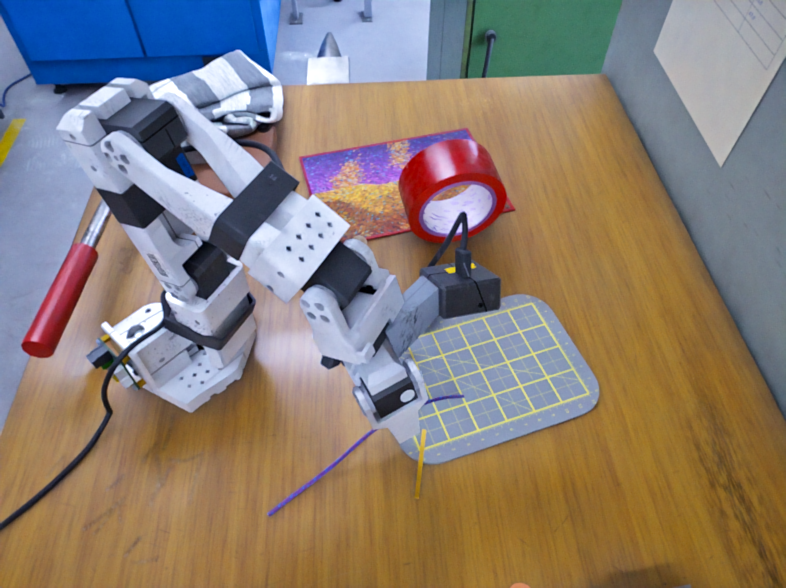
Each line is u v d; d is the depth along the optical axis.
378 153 0.702
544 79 0.803
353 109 0.760
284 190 0.342
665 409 0.496
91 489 0.454
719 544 0.429
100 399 0.502
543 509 0.445
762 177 0.514
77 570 0.418
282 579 0.414
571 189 0.666
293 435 0.482
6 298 1.713
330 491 0.453
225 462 0.467
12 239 1.859
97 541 0.430
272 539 0.431
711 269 0.597
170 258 0.388
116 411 0.495
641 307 0.562
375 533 0.434
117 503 0.447
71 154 2.117
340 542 0.430
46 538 0.432
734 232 0.557
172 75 2.291
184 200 0.320
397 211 0.641
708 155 0.592
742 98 0.533
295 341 0.538
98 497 0.450
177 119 0.335
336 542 0.430
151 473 0.462
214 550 0.426
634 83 0.744
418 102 0.770
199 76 0.758
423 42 2.597
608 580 0.414
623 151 0.708
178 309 0.430
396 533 0.434
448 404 0.496
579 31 1.273
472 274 0.394
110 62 2.235
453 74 1.433
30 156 2.112
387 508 0.445
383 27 2.678
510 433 0.480
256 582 0.413
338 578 0.415
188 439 0.479
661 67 0.676
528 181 0.674
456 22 1.353
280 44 2.586
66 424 0.488
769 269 0.511
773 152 0.498
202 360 0.508
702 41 0.591
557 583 0.413
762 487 0.455
